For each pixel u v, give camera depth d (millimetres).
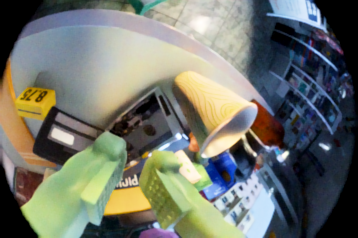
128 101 146
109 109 140
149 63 122
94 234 115
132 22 76
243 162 318
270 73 1249
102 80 107
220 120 78
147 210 135
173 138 93
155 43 106
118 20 67
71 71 75
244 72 993
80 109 113
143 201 142
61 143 68
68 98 92
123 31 79
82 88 98
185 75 141
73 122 98
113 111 145
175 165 55
